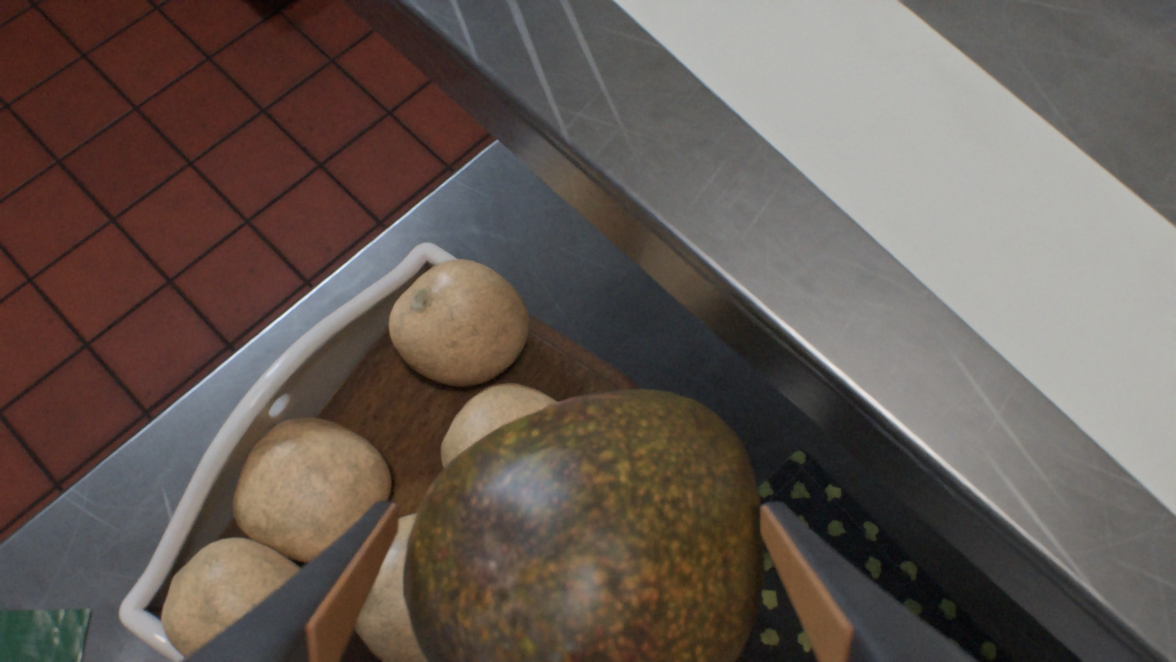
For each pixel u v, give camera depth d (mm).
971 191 212
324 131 1501
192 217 1430
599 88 219
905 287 202
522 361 327
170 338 1352
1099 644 189
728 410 455
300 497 267
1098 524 184
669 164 212
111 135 1479
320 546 269
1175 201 214
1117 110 224
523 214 492
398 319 288
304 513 266
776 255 204
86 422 1298
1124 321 201
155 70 1531
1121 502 186
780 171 212
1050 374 195
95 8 1574
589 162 212
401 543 265
